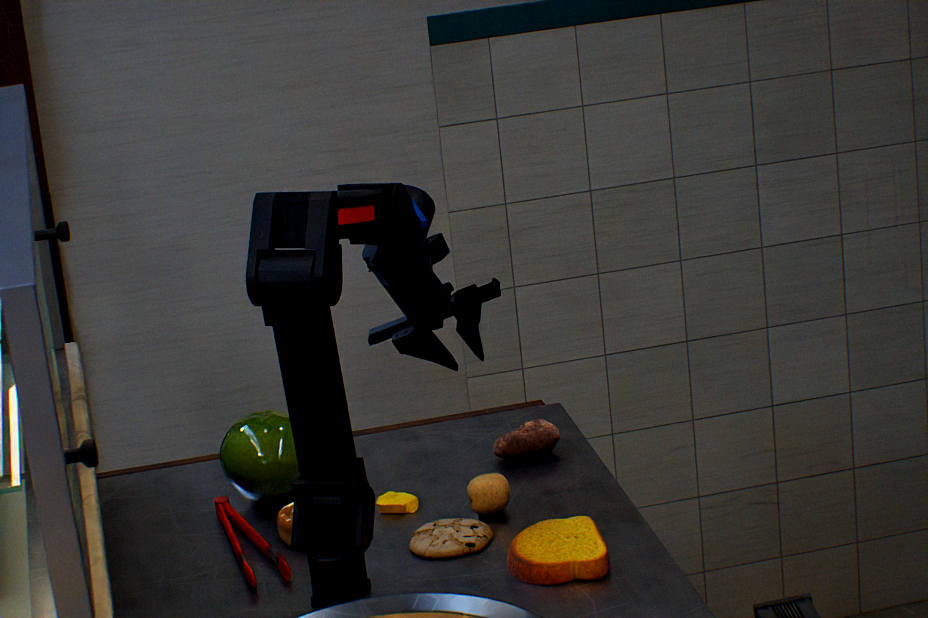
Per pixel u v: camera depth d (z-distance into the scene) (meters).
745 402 4.104
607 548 2.520
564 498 2.668
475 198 3.906
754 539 4.185
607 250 3.975
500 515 2.641
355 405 3.975
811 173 4.005
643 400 4.067
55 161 3.761
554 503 2.657
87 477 2.398
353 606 2.419
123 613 2.492
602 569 2.448
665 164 3.951
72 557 1.894
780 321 4.073
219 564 2.593
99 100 3.746
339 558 2.429
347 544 2.428
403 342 2.682
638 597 2.392
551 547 2.485
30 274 1.847
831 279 4.068
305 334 2.351
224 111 3.789
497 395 4.014
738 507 4.161
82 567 1.899
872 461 4.186
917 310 4.117
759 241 4.023
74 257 3.812
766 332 4.074
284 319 2.346
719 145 3.959
